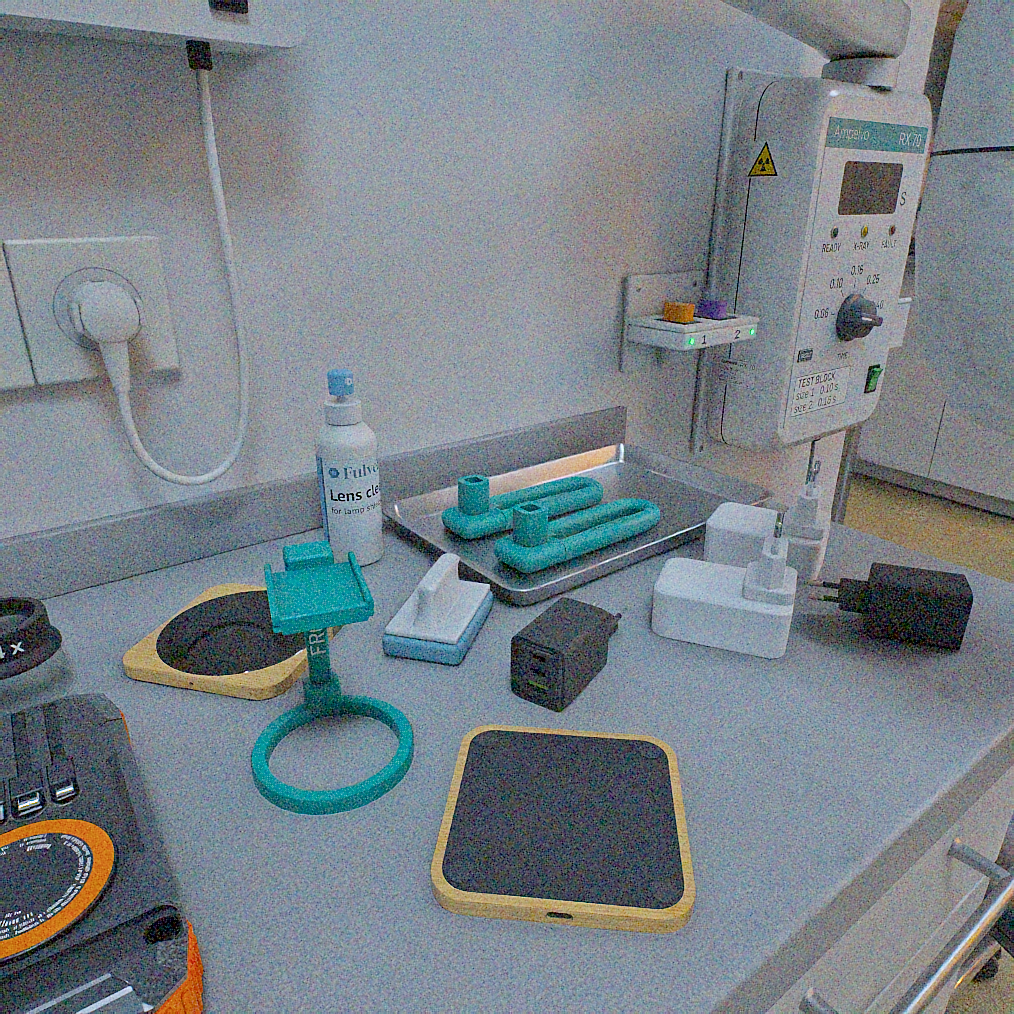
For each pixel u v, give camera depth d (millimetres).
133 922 240
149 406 505
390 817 321
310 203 528
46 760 306
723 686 407
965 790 357
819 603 491
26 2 361
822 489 518
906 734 371
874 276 828
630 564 542
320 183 528
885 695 400
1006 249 258
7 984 222
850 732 372
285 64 491
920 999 375
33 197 432
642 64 666
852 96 708
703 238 783
